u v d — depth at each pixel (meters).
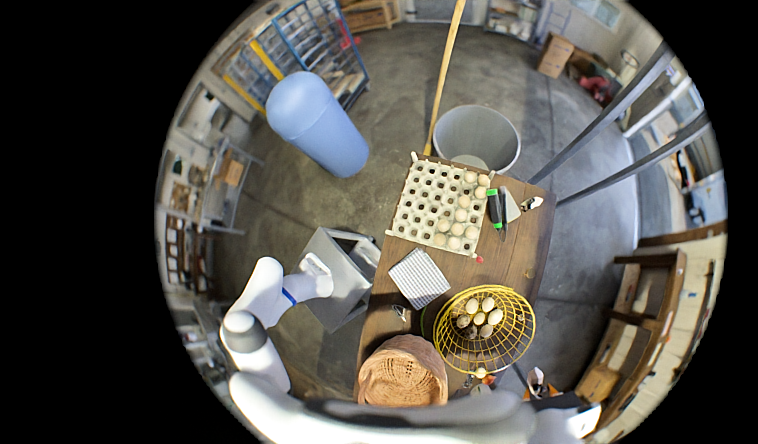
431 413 0.103
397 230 0.656
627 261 1.098
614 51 1.040
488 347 0.532
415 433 0.072
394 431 0.071
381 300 0.623
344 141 1.145
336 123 0.976
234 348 0.073
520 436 0.056
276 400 0.058
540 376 0.276
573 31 1.283
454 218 0.645
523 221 0.658
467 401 0.117
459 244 0.602
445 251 0.648
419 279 0.569
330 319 0.651
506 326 0.592
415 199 0.655
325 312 0.657
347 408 0.093
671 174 1.405
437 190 0.663
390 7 1.665
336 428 0.059
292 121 0.676
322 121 0.852
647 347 0.409
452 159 1.513
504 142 1.088
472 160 1.507
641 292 0.985
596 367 0.935
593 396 0.632
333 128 0.973
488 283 0.624
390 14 1.836
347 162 1.332
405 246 0.655
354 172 1.510
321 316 0.653
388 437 0.065
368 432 0.065
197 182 1.646
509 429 0.065
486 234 0.654
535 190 0.677
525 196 0.674
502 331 0.589
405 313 0.613
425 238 0.658
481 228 0.658
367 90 1.677
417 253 0.591
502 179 0.688
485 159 1.448
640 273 1.100
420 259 0.586
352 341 1.268
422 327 0.596
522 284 0.618
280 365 0.148
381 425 0.076
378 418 0.087
